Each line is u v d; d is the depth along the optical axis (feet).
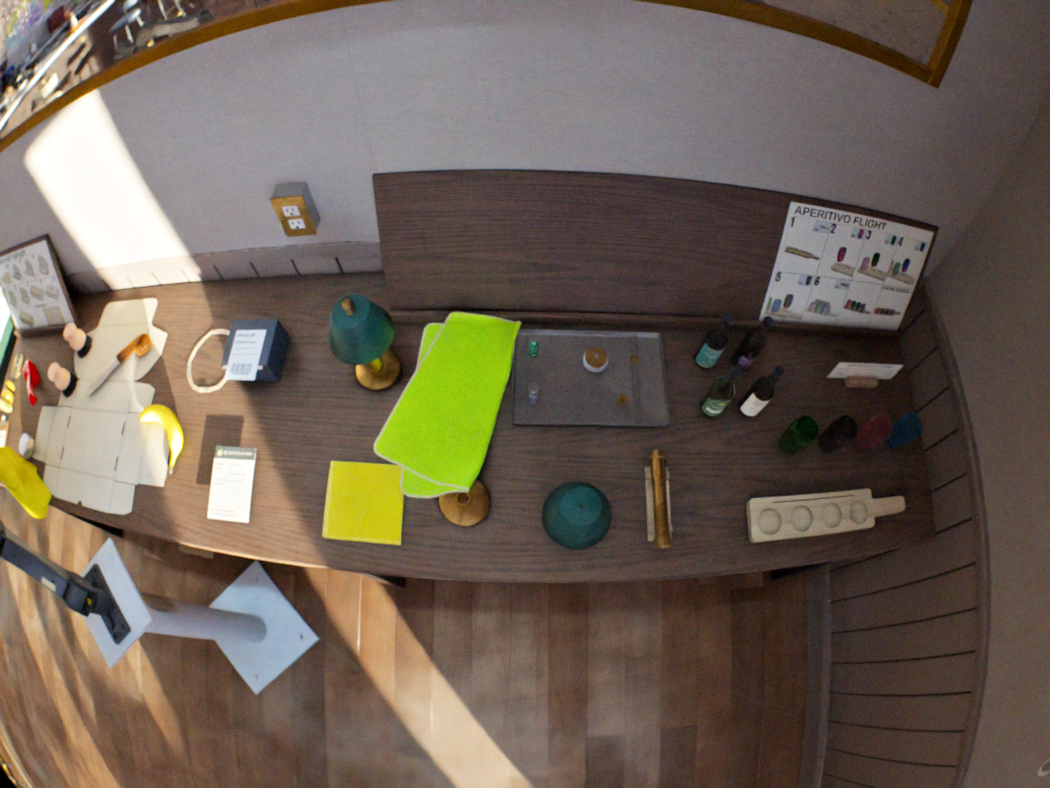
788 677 5.089
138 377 3.486
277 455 3.287
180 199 3.028
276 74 2.281
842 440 3.406
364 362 3.041
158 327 3.698
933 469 3.571
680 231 3.275
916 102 2.178
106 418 3.319
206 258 3.624
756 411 3.354
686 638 5.367
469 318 3.667
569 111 2.652
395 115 2.648
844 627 4.620
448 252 3.390
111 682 4.510
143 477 3.141
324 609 5.406
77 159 2.407
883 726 3.340
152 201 2.989
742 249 3.342
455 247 3.367
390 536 3.070
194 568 5.465
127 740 4.114
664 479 3.201
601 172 3.059
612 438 3.400
